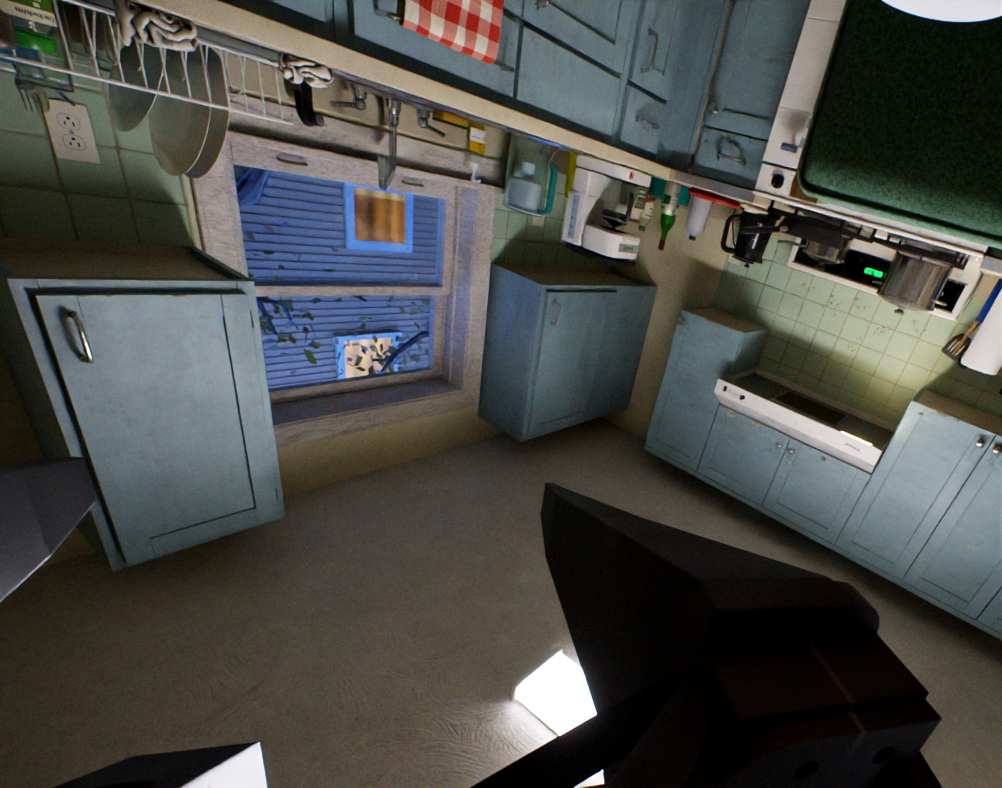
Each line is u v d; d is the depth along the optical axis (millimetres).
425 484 2191
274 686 1307
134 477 1242
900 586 2245
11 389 1224
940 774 1595
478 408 2512
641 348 2930
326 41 927
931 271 1814
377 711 1319
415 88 1080
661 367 2918
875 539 2246
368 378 2123
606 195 1934
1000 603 2048
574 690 1443
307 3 898
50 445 1225
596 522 96
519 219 2193
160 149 1060
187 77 926
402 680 1408
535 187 1857
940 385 2205
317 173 1610
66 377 1061
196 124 1002
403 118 1630
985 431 1894
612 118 1586
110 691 1201
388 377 2195
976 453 1931
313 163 1589
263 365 1371
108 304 1063
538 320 2144
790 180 1665
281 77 1347
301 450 1879
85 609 1352
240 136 1312
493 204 2041
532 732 1376
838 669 66
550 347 2267
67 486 94
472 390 2411
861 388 2379
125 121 975
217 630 1396
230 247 1430
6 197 1089
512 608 1727
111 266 1176
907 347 2227
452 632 1584
